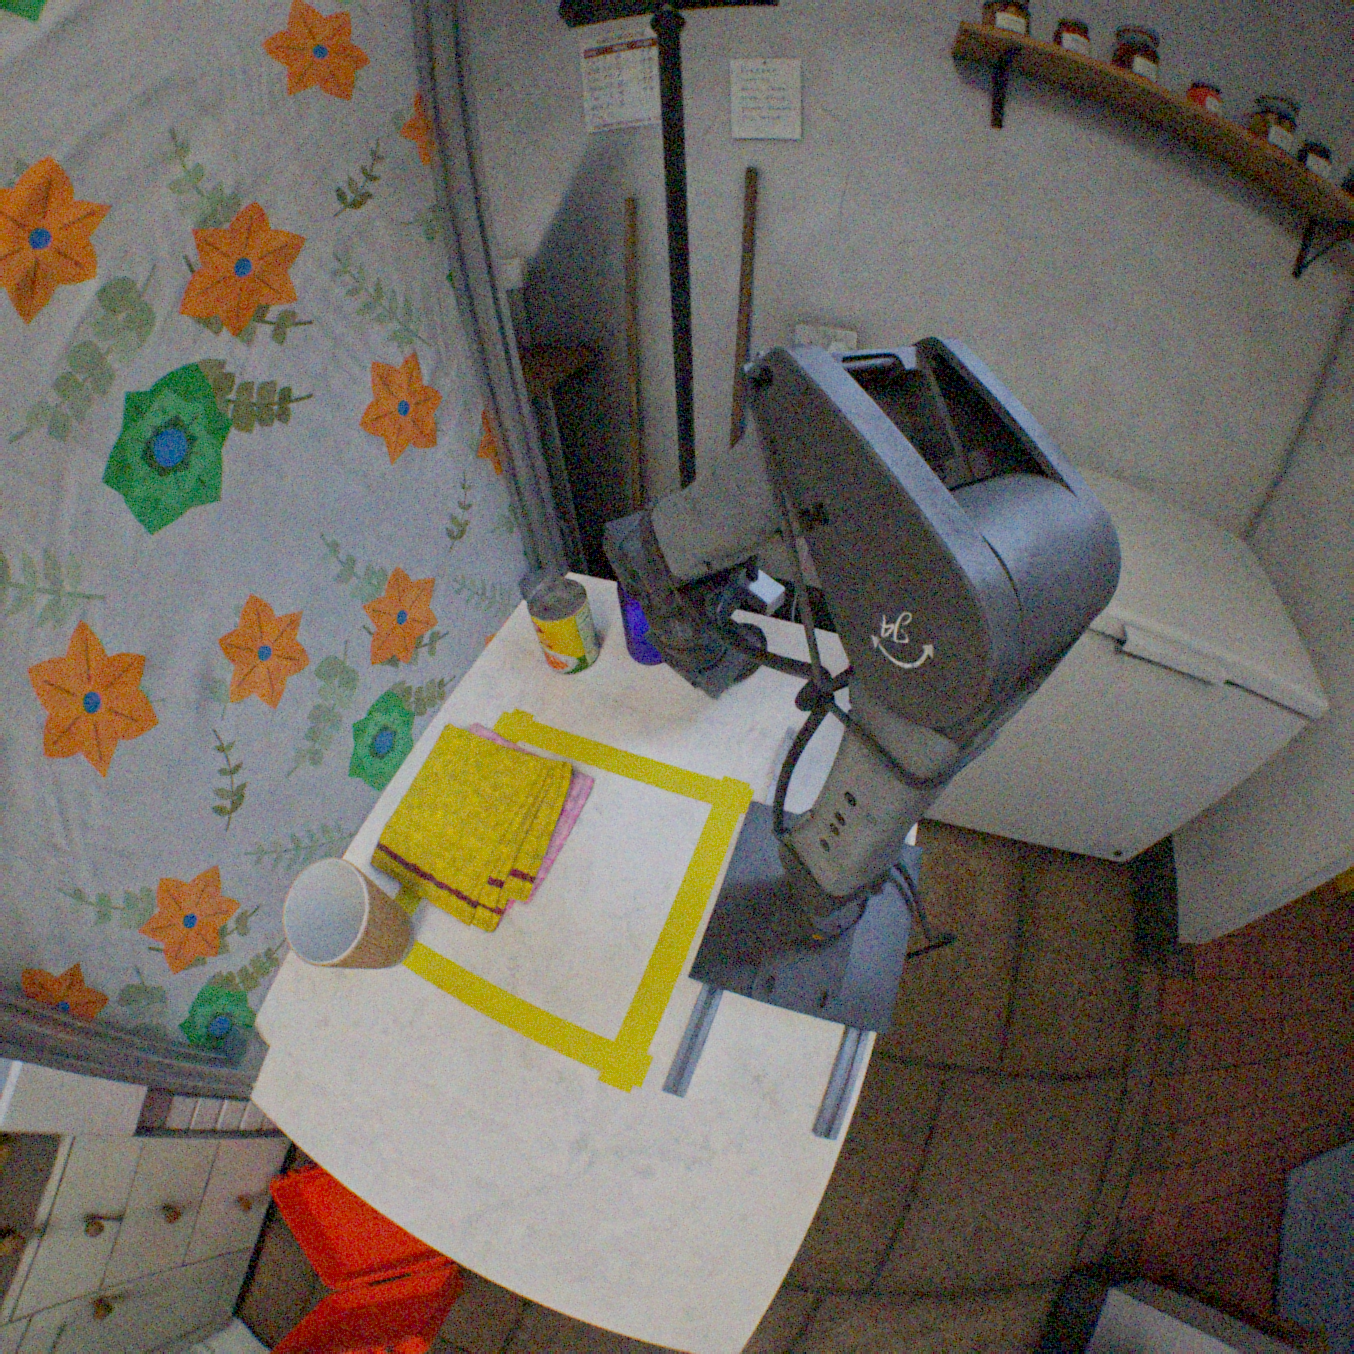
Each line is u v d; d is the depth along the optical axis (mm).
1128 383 763
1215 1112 531
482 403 525
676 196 291
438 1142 307
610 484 1579
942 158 583
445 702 623
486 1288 527
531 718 604
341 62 134
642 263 988
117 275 110
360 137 211
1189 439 760
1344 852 353
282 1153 608
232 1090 271
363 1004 387
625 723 596
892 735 174
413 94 218
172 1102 374
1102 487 831
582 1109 340
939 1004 972
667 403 1288
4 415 77
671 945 436
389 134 233
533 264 1046
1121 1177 535
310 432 333
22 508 113
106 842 209
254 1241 393
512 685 638
